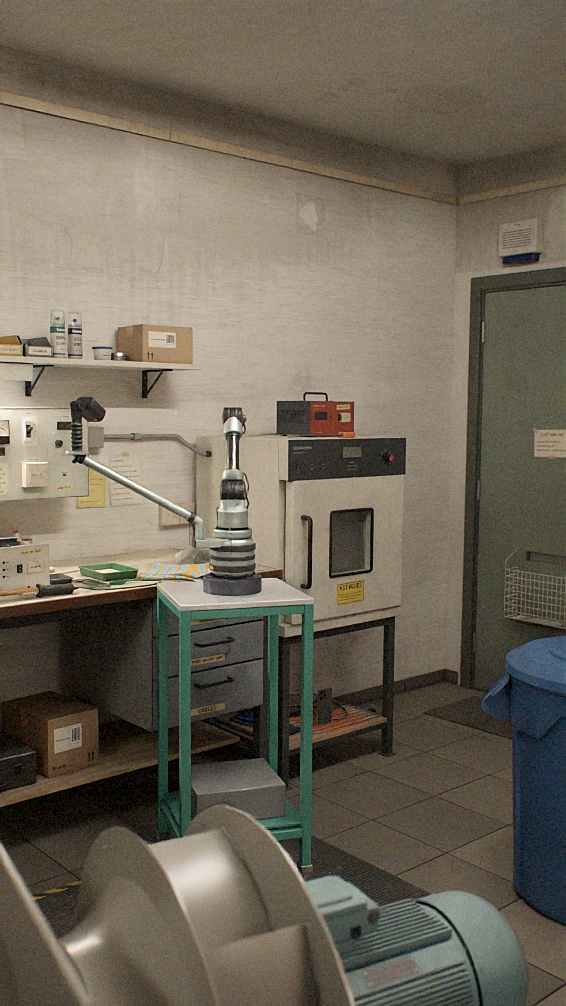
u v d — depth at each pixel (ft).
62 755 10.786
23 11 10.172
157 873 4.605
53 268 11.760
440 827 11.219
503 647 16.286
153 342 11.933
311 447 11.992
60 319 11.873
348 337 15.082
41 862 10.270
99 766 11.075
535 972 8.334
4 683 11.765
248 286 13.725
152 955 4.481
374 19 10.301
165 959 4.433
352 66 11.716
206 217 13.165
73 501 12.183
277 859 4.809
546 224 15.207
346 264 14.933
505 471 16.054
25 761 10.453
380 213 15.328
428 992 5.227
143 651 10.600
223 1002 4.285
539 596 15.693
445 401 16.712
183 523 13.192
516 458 15.876
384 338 15.607
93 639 11.406
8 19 10.385
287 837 9.496
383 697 13.499
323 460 12.143
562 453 15.222
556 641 9.973
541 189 15.239
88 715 10.991
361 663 15.849
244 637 11.220
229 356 13.603
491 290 16.043
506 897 9.616
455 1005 5.277
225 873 5.048
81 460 9.032
